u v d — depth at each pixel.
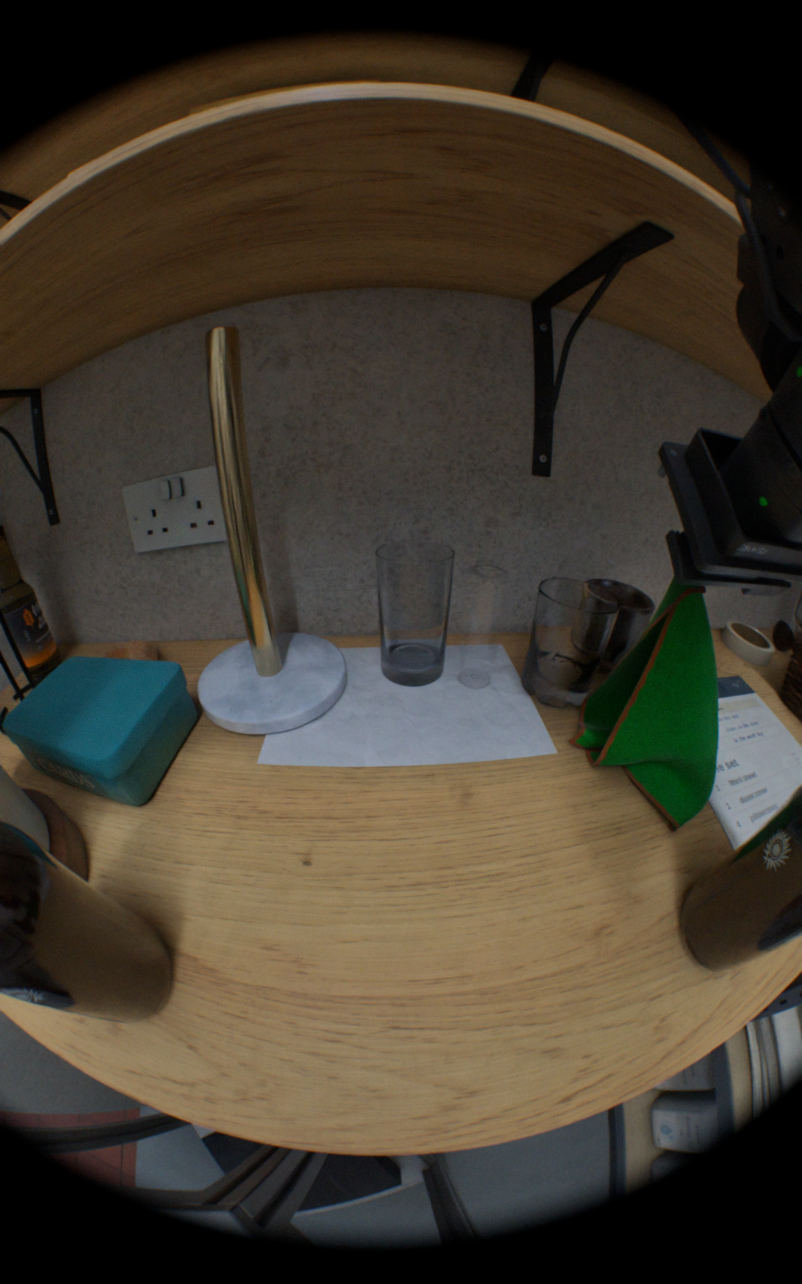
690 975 0.074
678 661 0.175
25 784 0.202
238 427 0.214
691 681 0.169
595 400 0.270
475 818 0.205
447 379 0.276
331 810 0.217
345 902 0.160
